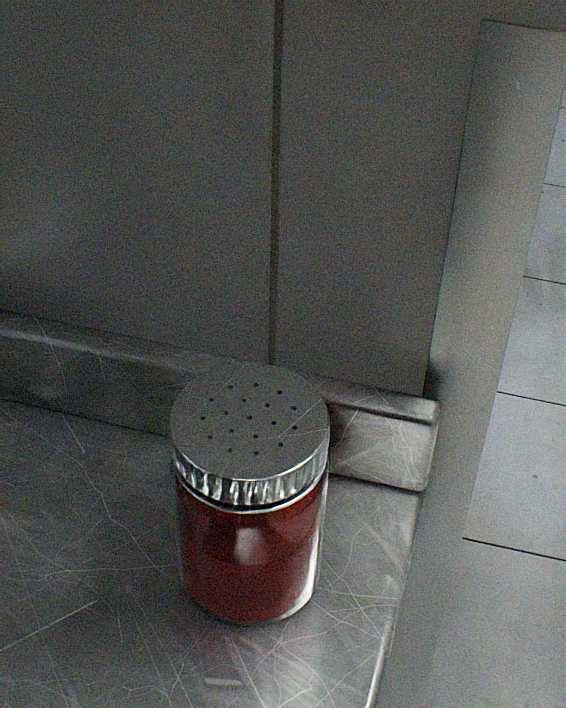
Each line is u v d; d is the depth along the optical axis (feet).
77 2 1.287
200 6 1.249
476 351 1.496
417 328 1.503
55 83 1.378
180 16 1.265
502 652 4.654
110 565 1.512
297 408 1.303
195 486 1.264
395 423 1.523
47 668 1.395
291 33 1.243
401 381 1.581
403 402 1.523
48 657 1.406
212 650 1.421
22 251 1.603
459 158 1.299
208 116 1.353
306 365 1.610
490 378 1.524
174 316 1.613
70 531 1.551
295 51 1.258
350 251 1.441
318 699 1.375
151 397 1.623
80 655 1.410
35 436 1.677
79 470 1.631
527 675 4.577
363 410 1.523
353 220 1.405
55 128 1.428
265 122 1.337
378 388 1.543
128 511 1.580
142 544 1.539
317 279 1.490
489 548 5.045
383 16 1.199
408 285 1.455
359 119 1.299
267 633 1.442
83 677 1.388
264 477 1.227
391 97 1.267
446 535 1.790
